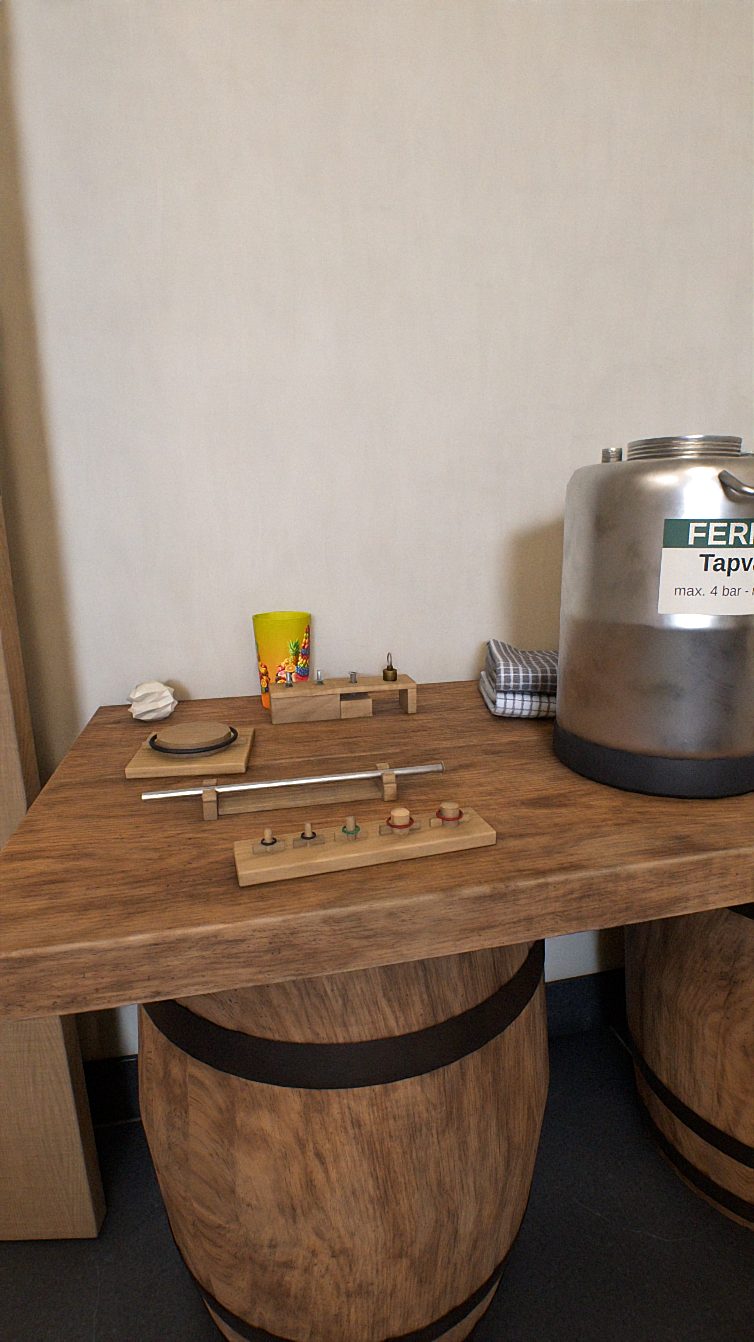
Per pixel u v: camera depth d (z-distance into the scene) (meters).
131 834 0.545
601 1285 0.831
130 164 0.809
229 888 0.463
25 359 0.830
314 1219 0.584
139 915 0.432
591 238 0.958
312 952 0.440
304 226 0.869
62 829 0.555
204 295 0.861
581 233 0.953
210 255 0.852
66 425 0.857
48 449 0.858
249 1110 0.577
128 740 0.782
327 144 0.854
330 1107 0.565
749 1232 0.889
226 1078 0.582
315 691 0.840
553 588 1.064
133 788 0.640
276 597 0.967
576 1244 0.882
